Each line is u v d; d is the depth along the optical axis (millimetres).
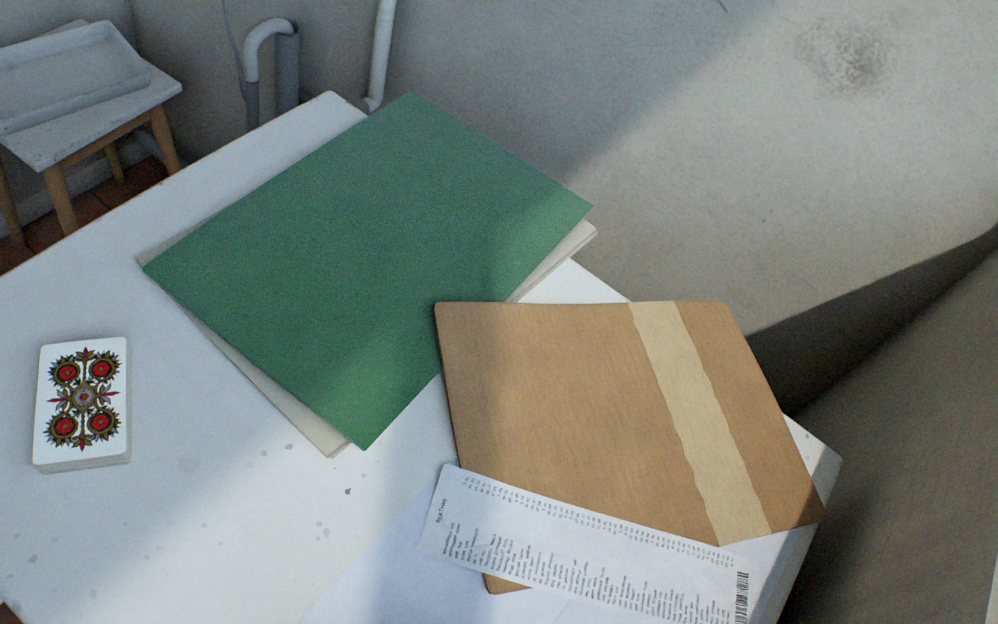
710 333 583
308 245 517
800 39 620
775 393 914
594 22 738
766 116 689
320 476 427
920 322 693
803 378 869
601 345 542
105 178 1531
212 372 448
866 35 581
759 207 760
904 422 566
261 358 452
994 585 323
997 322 519
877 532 478
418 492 439
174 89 1150
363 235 536
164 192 524
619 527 455
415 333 496
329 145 585
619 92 777
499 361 501
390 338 488
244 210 520
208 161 555
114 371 412
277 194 538
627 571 438
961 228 632
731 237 807
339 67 1032
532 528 439
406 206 566
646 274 925
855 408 709
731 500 489
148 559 369
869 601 422
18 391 402
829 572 504
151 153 1504
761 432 533
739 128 716
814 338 821
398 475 442
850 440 659
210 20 1156
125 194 1528
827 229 724
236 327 460
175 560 373
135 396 423
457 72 901
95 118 1059
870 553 466
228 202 535
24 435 388
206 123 1385
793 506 499
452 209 577
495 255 559
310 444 438
